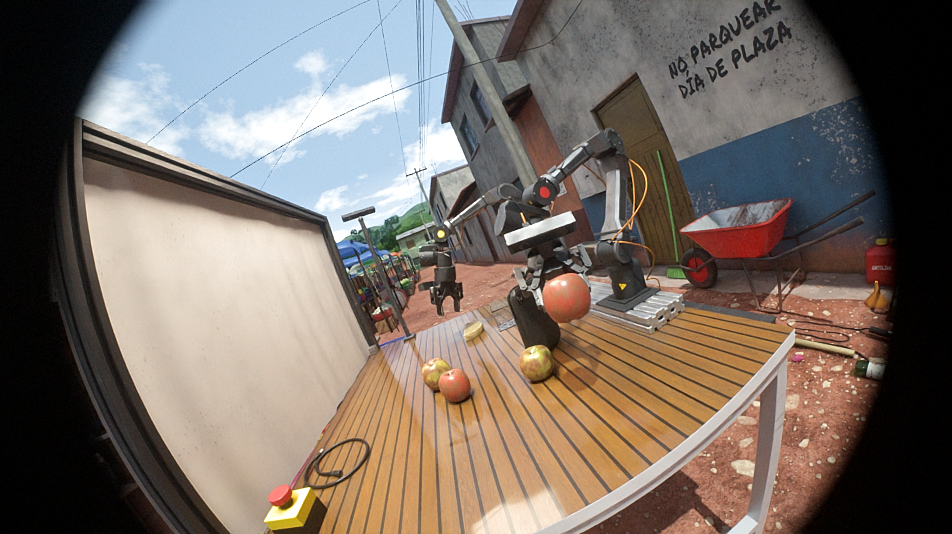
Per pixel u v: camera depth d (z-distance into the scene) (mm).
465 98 7034
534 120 4253
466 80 6396
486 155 7489
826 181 995
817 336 839
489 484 328
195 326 378
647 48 1852
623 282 635
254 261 653
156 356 273
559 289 397
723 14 1125
